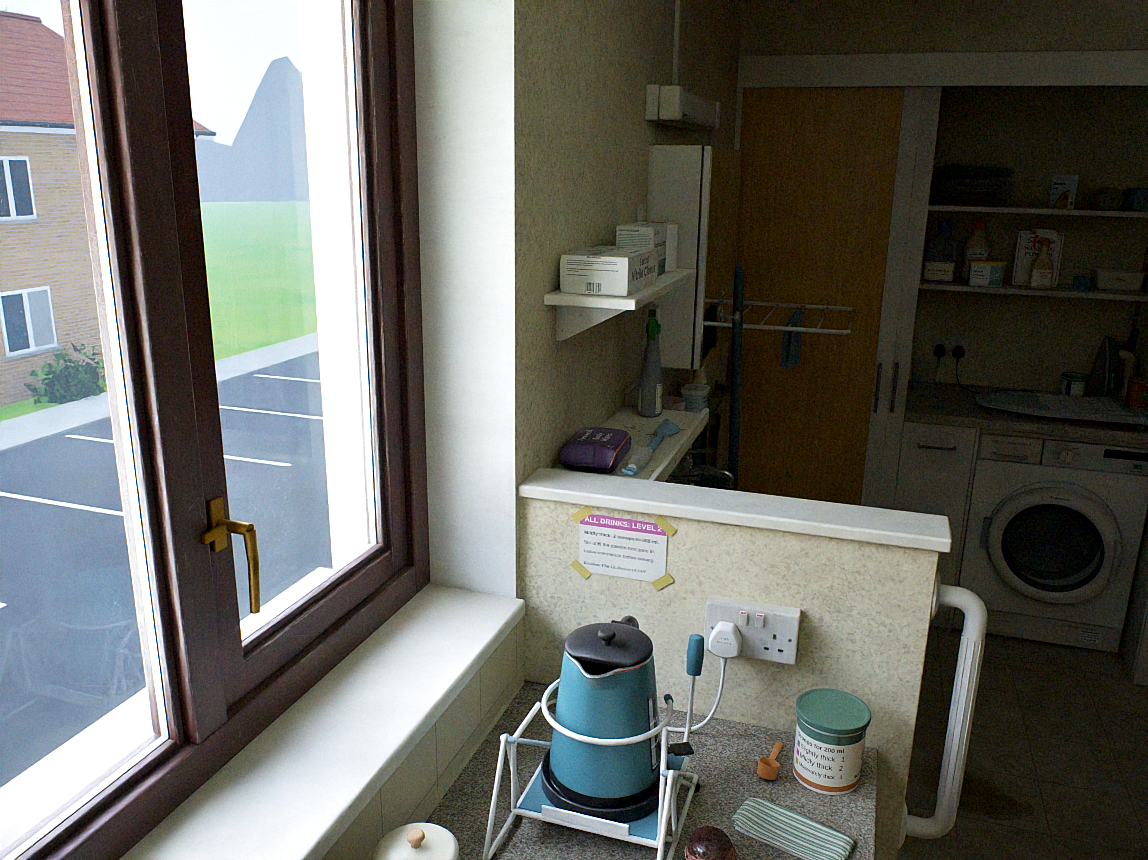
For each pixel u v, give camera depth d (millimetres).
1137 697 3172
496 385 1465
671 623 1498
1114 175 3504
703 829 1173
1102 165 3509
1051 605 3472
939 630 3628
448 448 1524
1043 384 3778
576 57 1574
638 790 1208
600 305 1511
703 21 2539
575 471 1657
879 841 1480
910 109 3063
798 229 3249
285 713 1215
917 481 3481
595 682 1157
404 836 1084
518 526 1536
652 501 1444
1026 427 3287
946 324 3839
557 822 1205
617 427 1942
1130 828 2529
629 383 2154
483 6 1315
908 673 1391
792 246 3271
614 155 1850
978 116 3601
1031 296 3707
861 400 3333
